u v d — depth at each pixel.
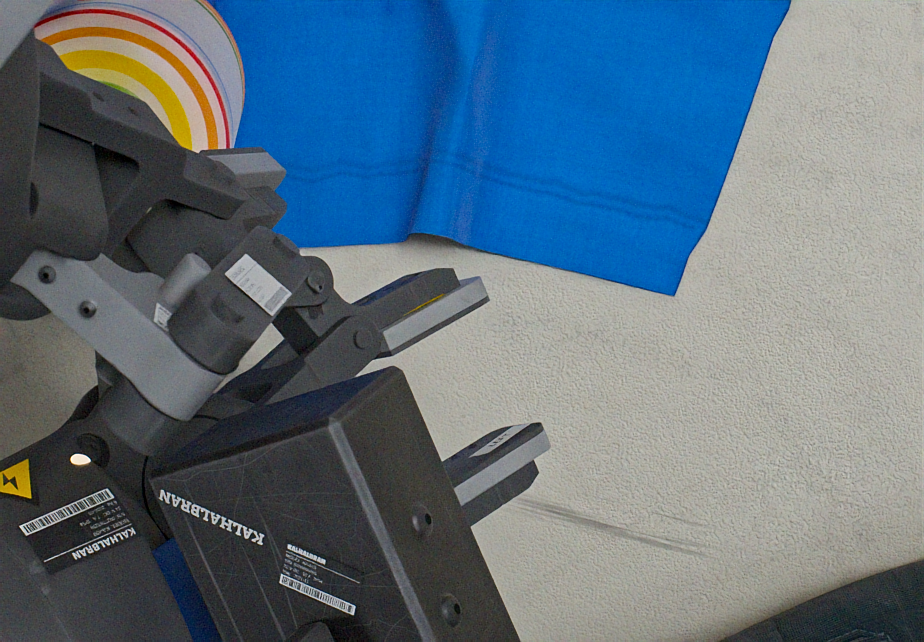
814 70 0.650
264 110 0.643
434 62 0.640
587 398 0.639
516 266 0.643
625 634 0.631
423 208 0.619
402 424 0.401
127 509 0.430
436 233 0.616
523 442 0.535
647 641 0.631
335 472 0.381
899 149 0.648
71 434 0.450
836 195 0.646
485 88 0.634
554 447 0.637
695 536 0.635
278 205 0.392
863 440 0.638
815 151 0.647
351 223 0.642
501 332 0.641
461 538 0.406
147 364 0.300
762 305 0.642
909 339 0.641
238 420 0.412
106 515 0.427
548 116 0.645
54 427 0.636
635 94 0.643
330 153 0.643
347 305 0.511
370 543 0.382
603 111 0.643
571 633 0.631
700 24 0.648
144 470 0.457
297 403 0.406
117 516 0.428
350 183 0.643
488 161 0.638
